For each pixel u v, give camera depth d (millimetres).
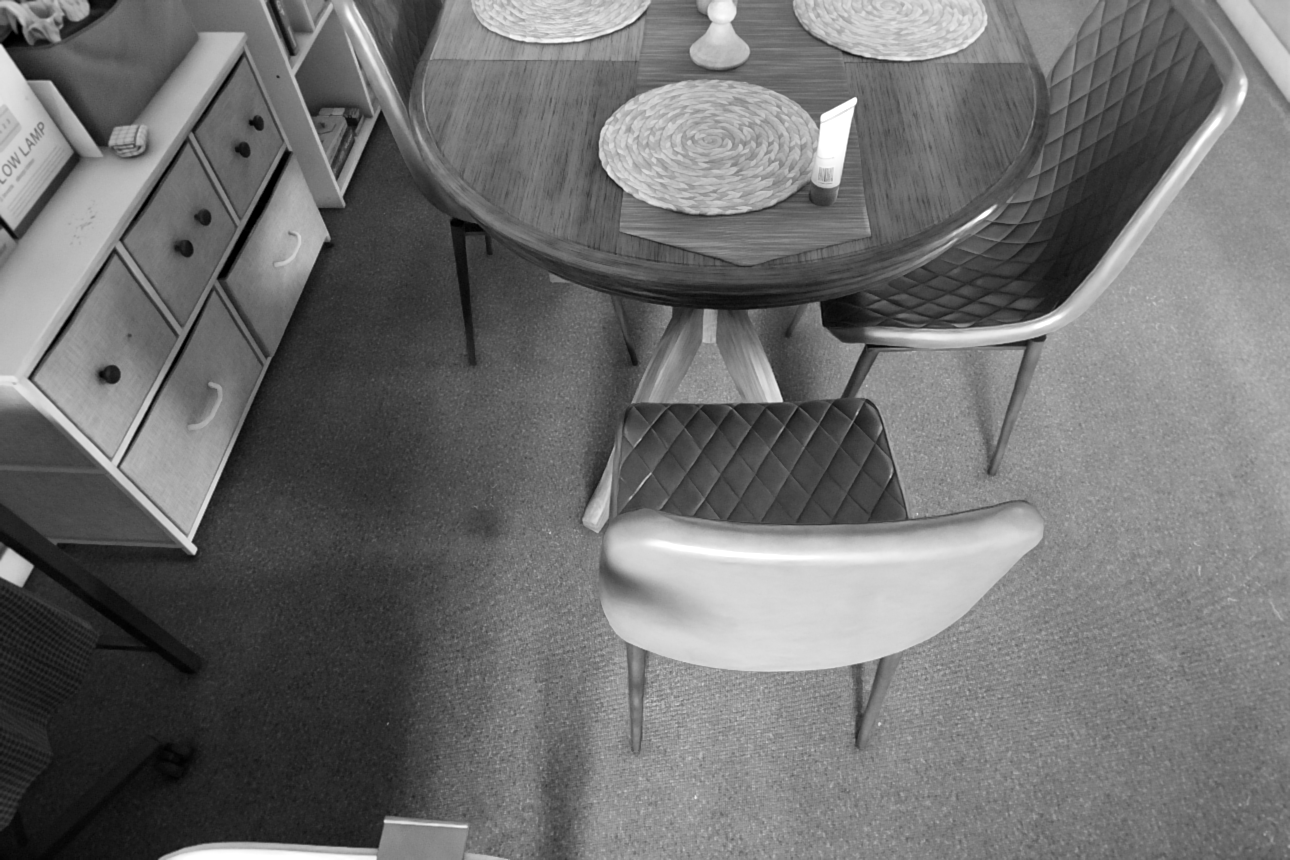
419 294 2188
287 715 1529
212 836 1409
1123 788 1411
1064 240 1448
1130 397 1912
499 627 1620
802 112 1326
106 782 1374
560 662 1574
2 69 1377
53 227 1440
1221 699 1495
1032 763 1439
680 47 1469
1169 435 1844
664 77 1412
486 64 1456
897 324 1417
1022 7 2984
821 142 1109
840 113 1094
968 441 1851
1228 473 1780
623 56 1458
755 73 1411
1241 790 1403
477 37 1512
